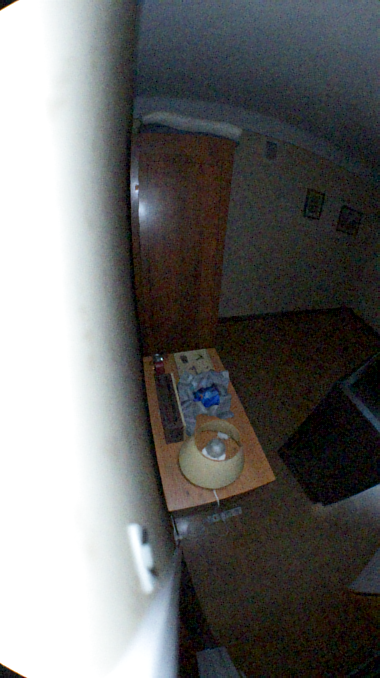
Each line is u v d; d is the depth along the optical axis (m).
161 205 0.916
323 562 0.738
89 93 0.101
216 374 1.013
